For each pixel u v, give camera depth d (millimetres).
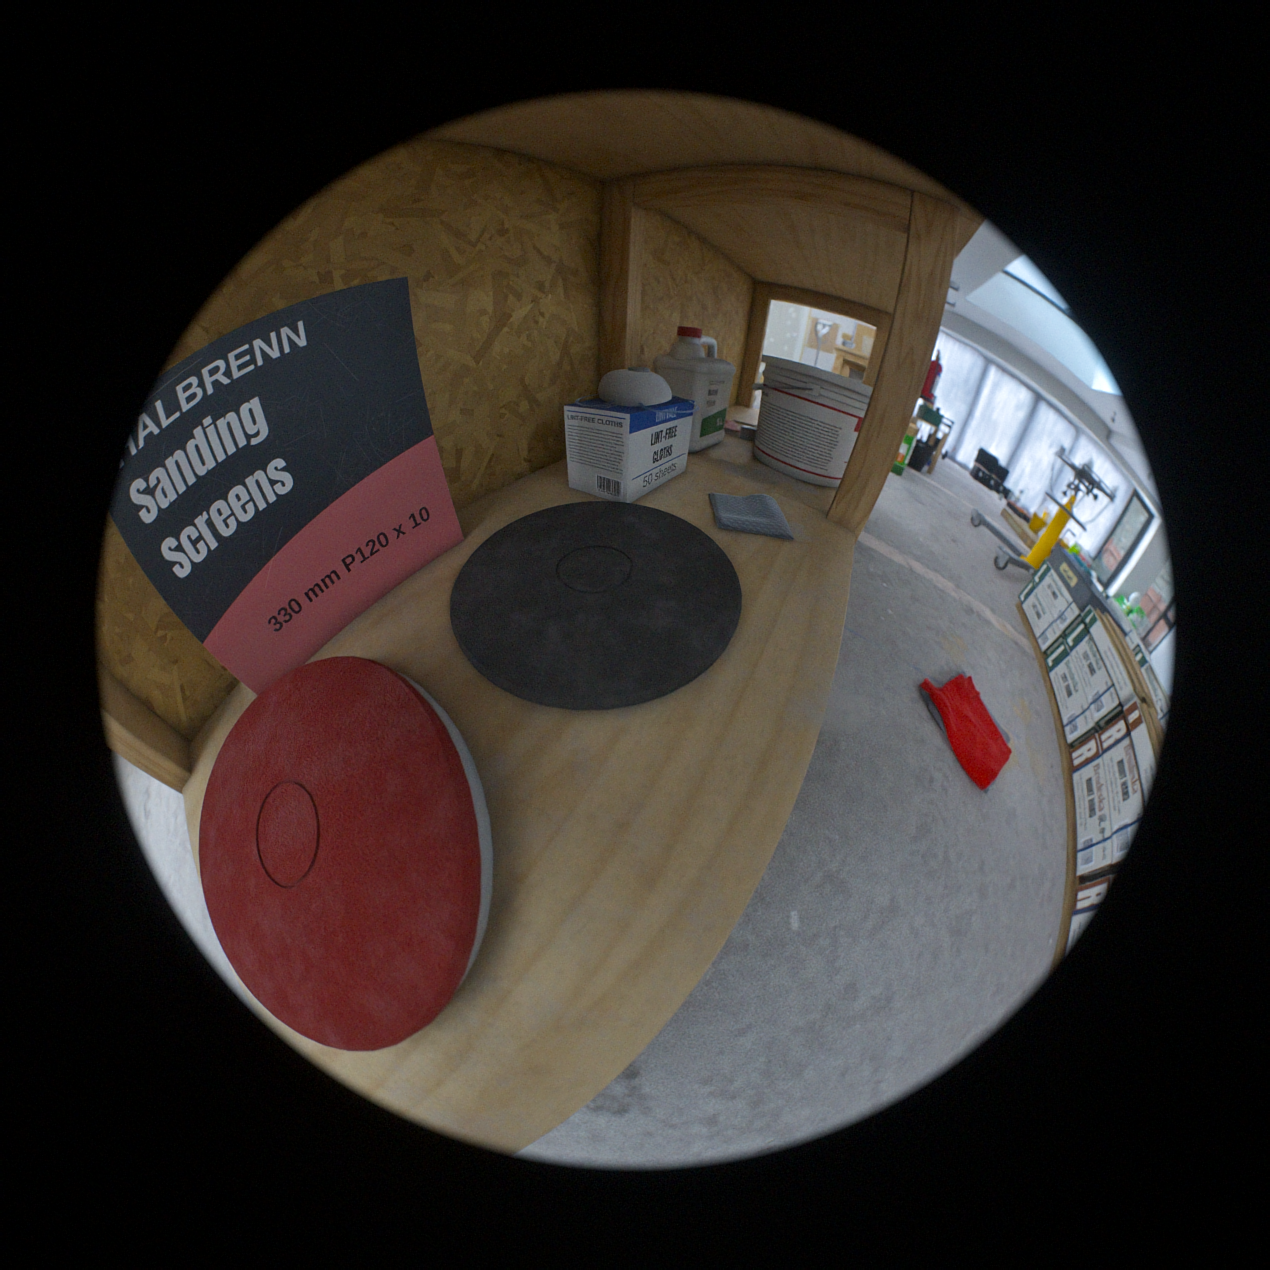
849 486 432
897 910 257
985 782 334
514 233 220
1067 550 2006
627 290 384
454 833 142
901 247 185
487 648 262
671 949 136
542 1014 100
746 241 421
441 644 280
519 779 207
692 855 178
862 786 398
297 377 122
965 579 837
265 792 121
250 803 110
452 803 153
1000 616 715
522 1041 83
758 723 244
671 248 429
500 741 225
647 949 136
